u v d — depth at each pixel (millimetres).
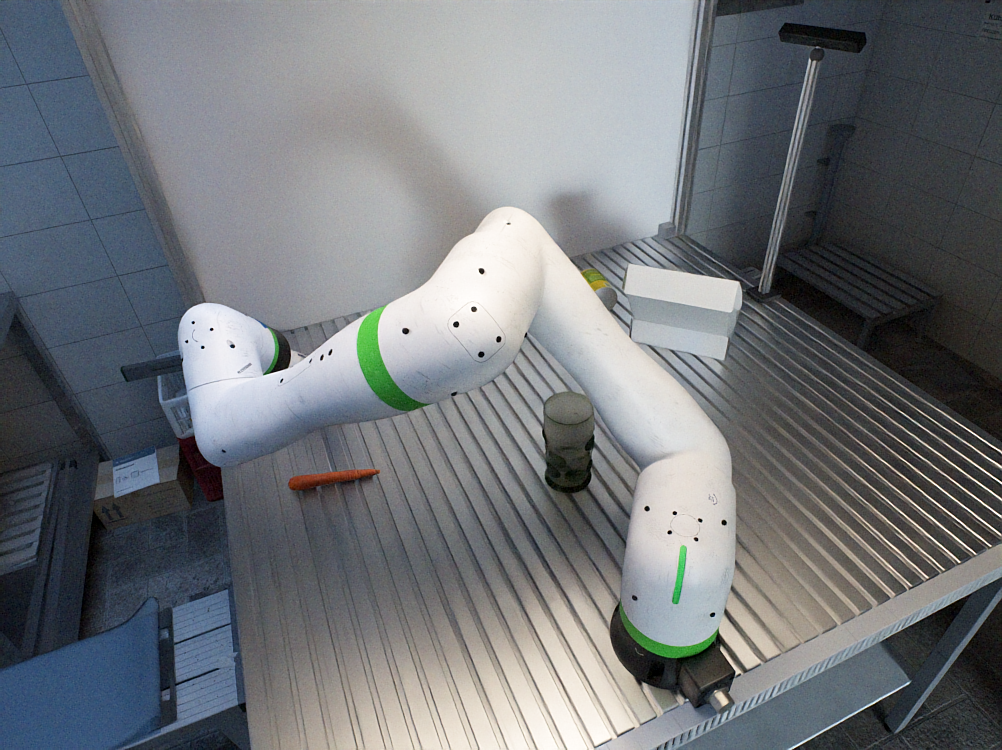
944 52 2549
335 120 1399
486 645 955
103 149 1933
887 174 2930
